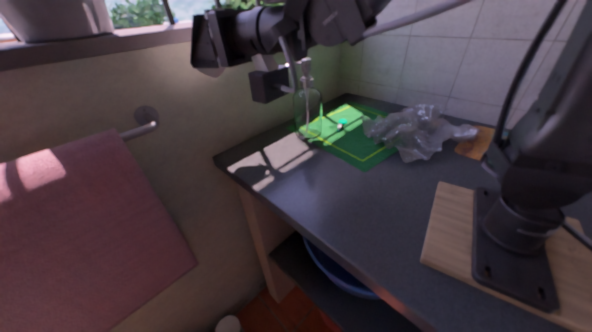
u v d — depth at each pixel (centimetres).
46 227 33.0
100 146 35.3
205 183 62.4
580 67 18.0
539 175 22.6
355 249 32.7
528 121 23.0
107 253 40.9
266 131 64.8
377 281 28.9
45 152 32.2
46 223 32.8
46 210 32.3
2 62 29.7
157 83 44.8
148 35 39.3
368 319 62.0
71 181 33.4
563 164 21.4
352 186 43.6
